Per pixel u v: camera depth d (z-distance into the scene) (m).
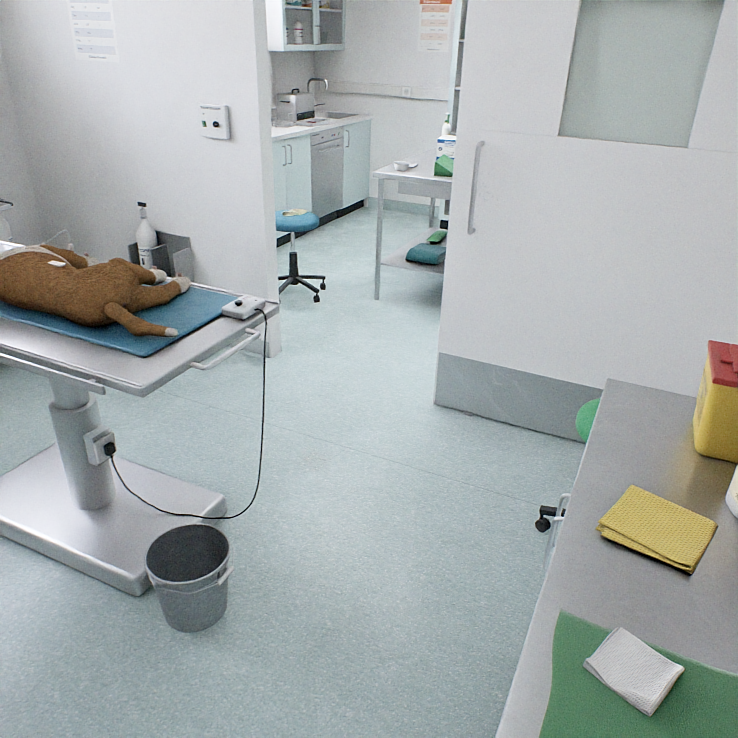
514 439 2.927
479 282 2.786
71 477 2.219
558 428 2.922
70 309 1.678
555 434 2.942
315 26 5.508
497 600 2.093
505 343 2.857
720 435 1.254
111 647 1.893
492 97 2.442
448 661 1.885
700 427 1.280
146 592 2.079
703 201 2.287
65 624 1.960
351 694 1.783
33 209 3.850
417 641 1.944
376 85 6.032
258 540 2.304
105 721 1.694
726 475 1.238
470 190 2.631
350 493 2.552
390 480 2.633
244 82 2.918
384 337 3.853
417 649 1.919
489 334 2.872
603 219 2.457
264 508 2.457
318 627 1.978
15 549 2.230
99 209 3.647
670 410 1.448
